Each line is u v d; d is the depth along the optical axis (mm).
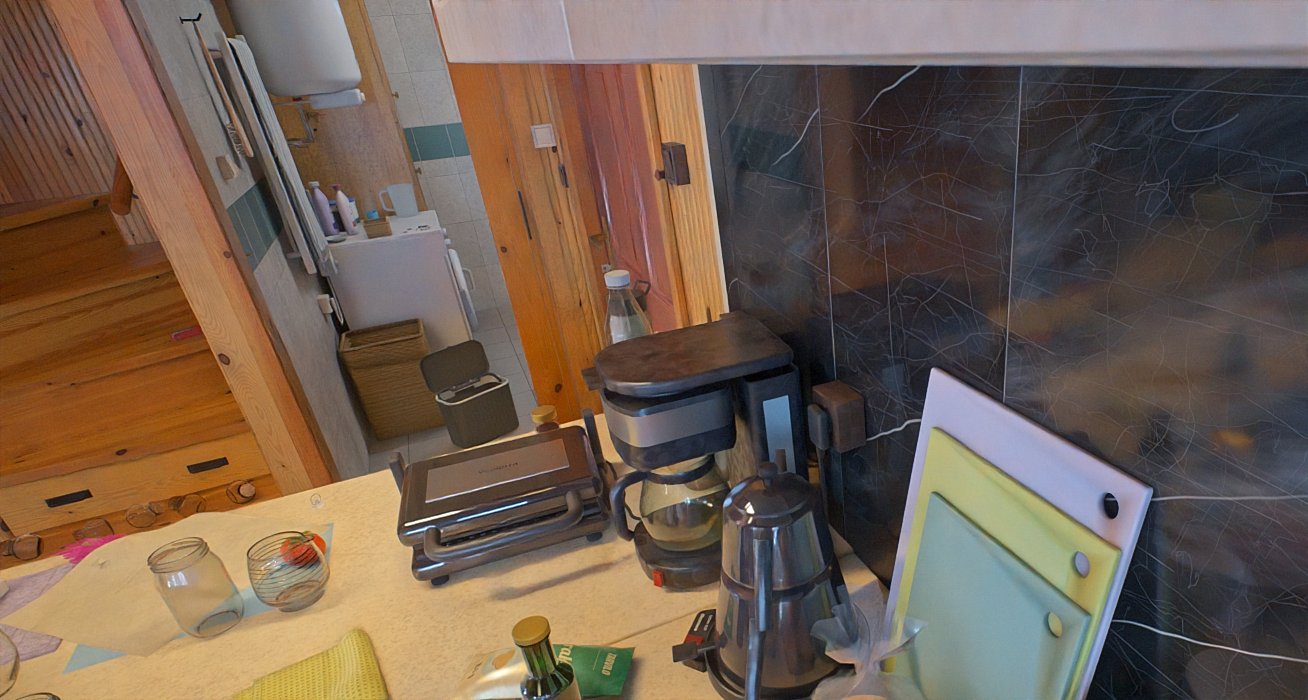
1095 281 533
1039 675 619
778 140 940
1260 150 404
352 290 3505
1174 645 560
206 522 1260
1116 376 540
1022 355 627
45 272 2958
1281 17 60
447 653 947
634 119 1748
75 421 2649
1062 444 599
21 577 1146
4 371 2598
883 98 710
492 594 1045
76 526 2583
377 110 3789
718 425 927
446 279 3671
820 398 937
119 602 1080
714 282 1359
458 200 4928
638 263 2147
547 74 2214
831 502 1110
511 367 4264
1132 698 619
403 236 3516
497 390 3416
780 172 960
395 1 4381
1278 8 60
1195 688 553
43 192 3167
